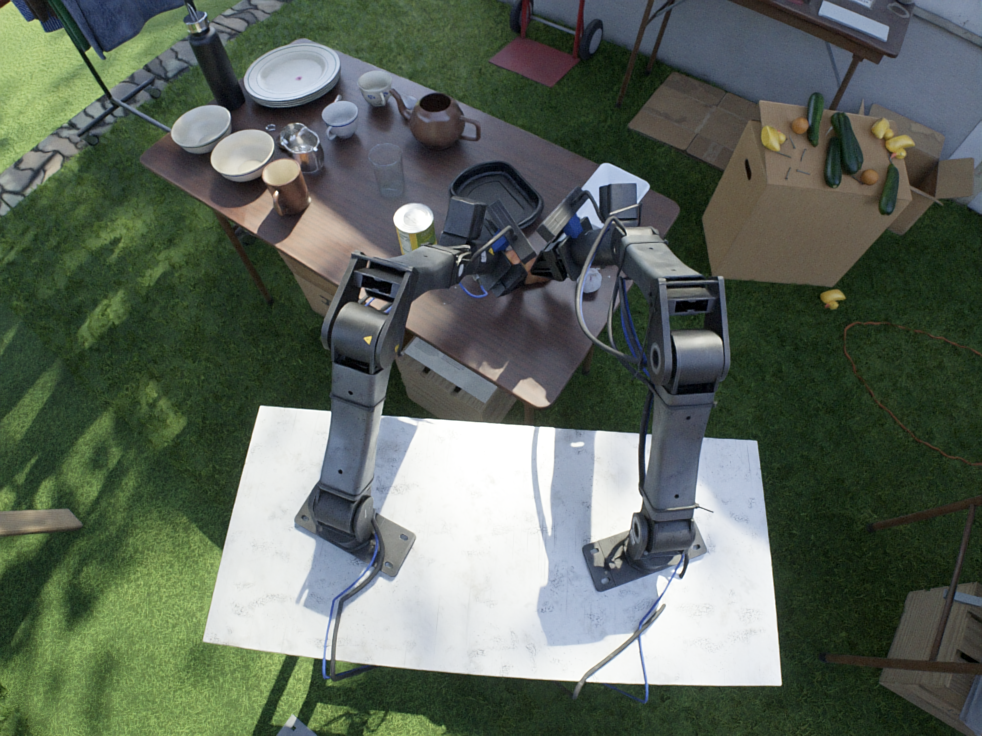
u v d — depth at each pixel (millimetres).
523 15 2578
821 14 1626
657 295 608
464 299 1085
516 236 931
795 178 1573
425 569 822
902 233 2133
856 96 2193
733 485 885
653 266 674
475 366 1018
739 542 842
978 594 1231
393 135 1302
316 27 2743
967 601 1082
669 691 1389
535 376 1010
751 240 1808
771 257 1881
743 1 1728
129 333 1872
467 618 791
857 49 1623
